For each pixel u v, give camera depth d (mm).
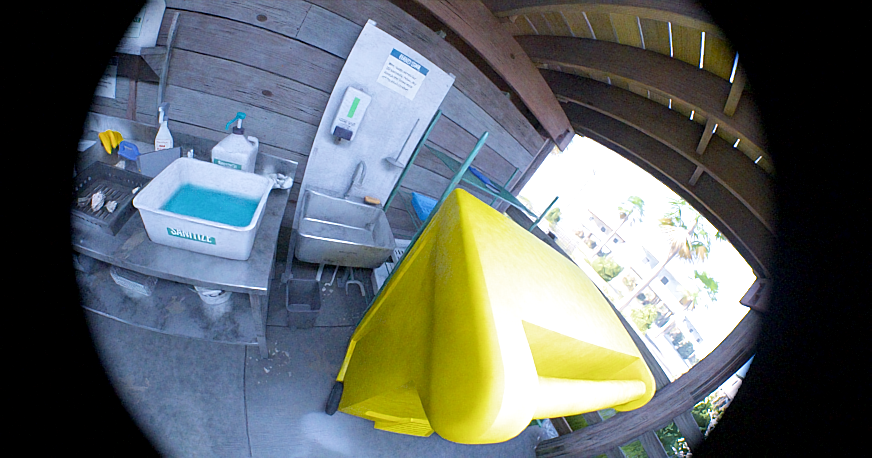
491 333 212
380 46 675
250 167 627
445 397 197
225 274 418
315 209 978
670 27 244
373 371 574
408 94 860
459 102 1115
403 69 774
